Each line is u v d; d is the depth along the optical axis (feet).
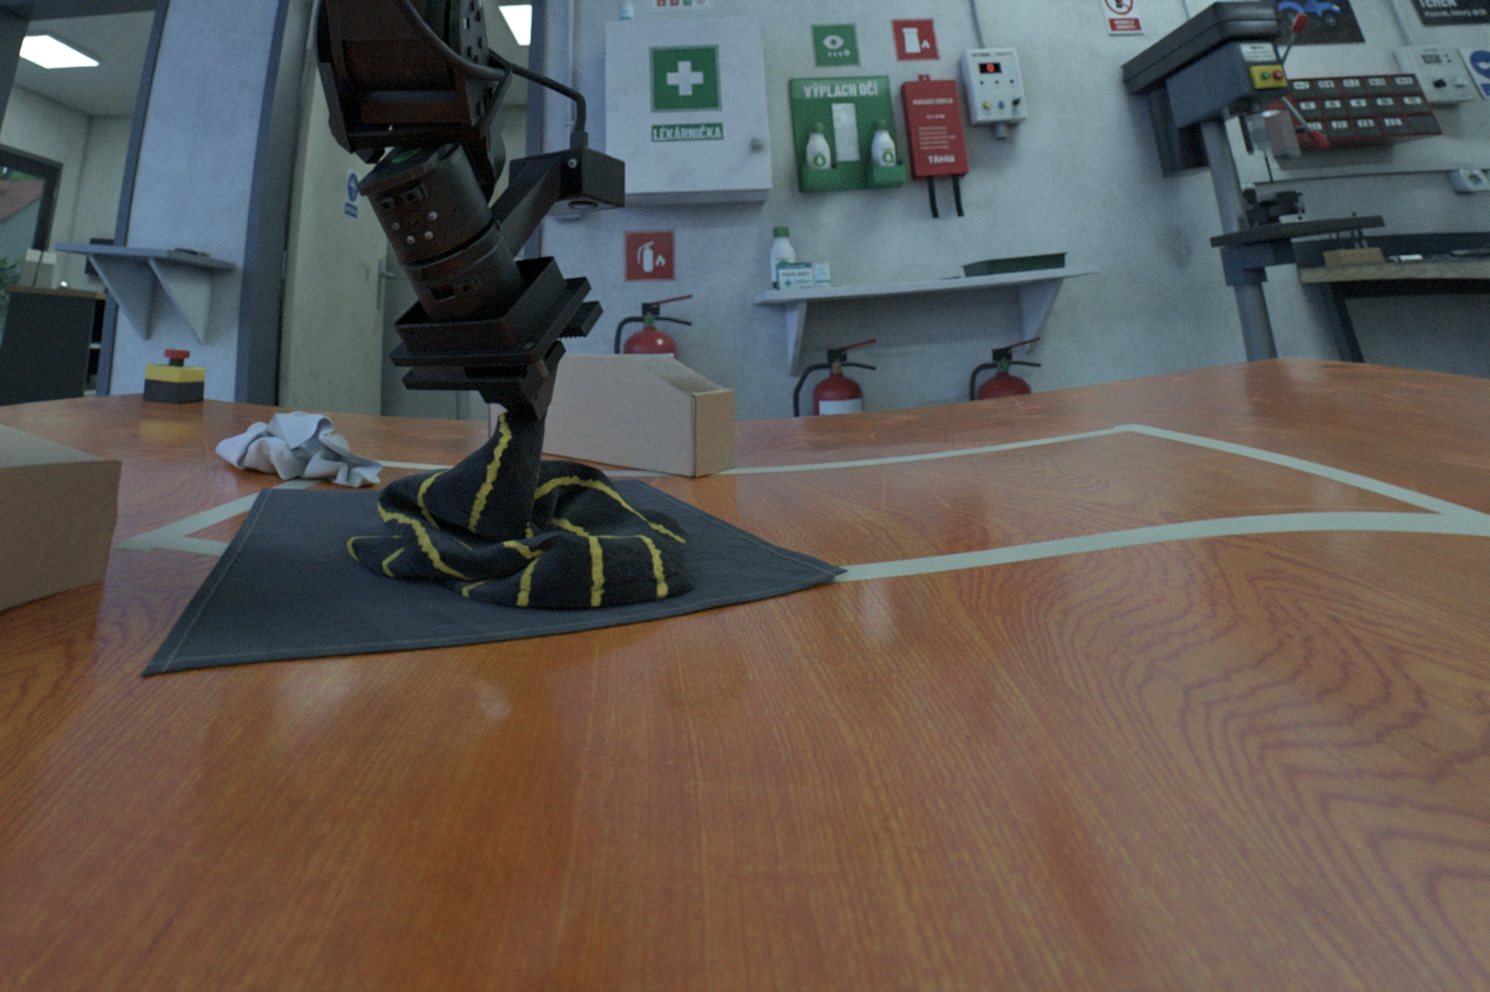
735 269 6.840
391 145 1.209
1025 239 6.746
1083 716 0.620
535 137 7.346
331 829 0.506
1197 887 0.456
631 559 1.063
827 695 0.702
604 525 1.263
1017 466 1.756
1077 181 6.901
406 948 0.417
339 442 1.831
